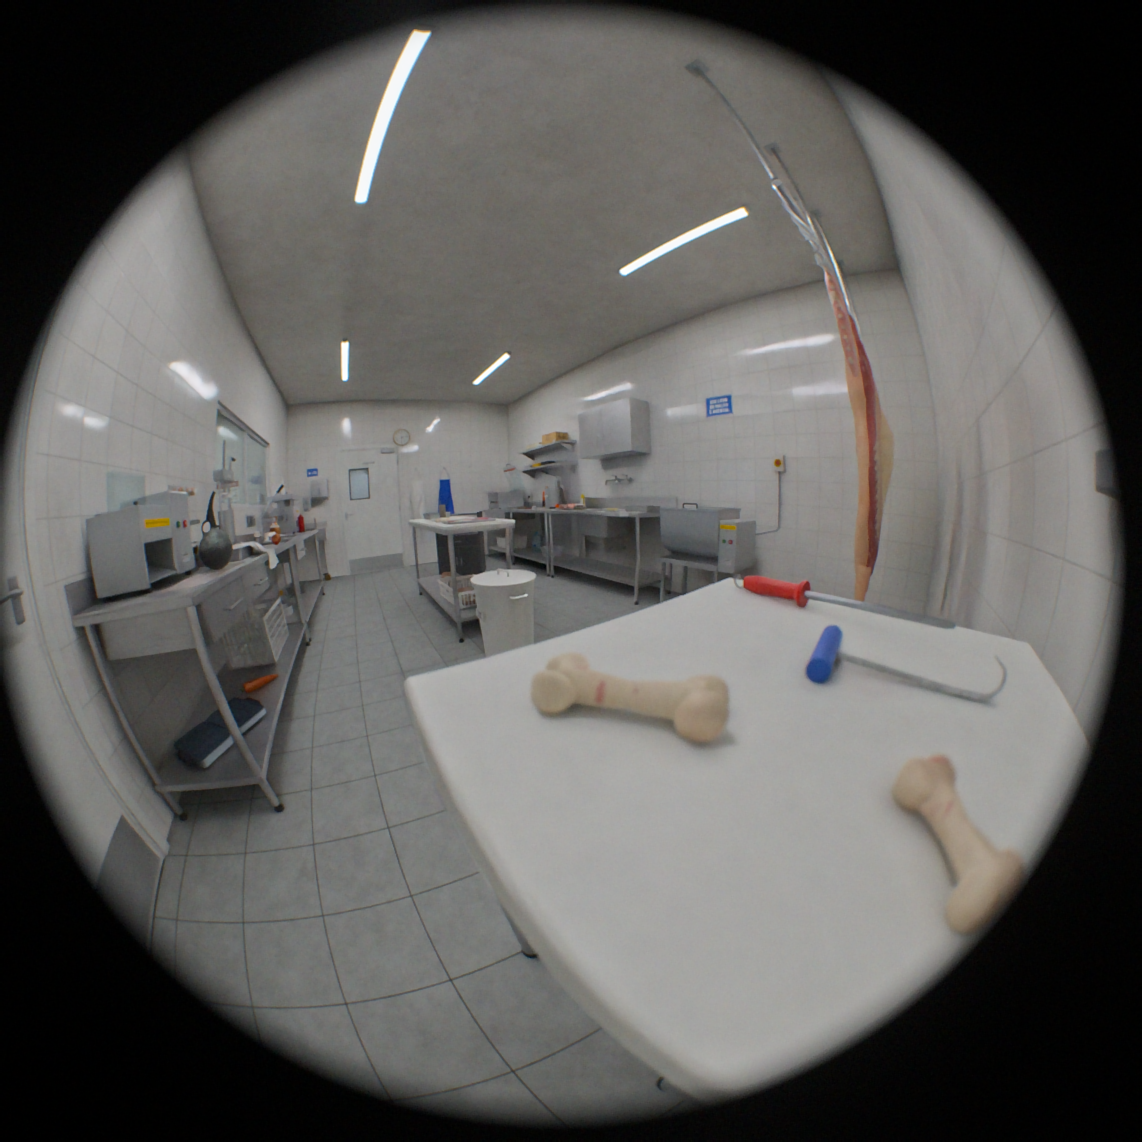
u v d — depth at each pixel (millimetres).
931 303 556
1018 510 247
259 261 1002
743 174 760
